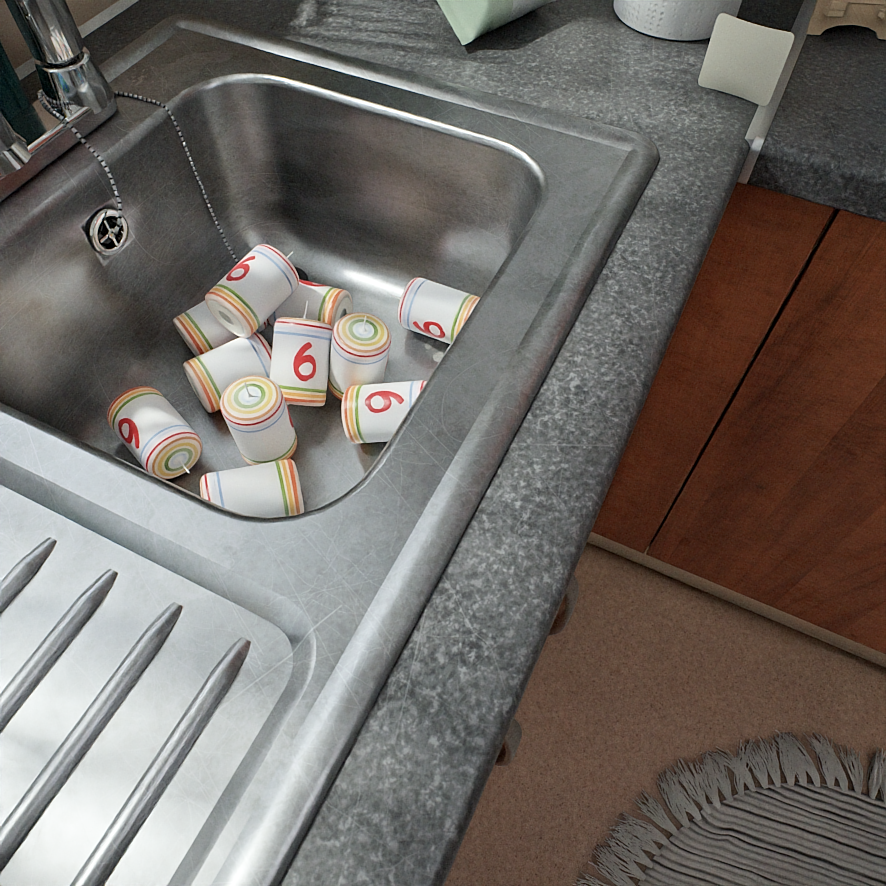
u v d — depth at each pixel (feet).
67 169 1.758
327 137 2.048
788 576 3.431
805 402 2.539
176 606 1.164
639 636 4.145
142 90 1.951
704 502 3.273
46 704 1.083
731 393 2.668
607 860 3.489
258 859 0.931
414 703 1.059
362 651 1.083
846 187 1.818
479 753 1.021
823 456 2.706
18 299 1.691
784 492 2.968
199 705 1.065
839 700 3.944
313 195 2.239
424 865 0.944
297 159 2.160
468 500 1.227
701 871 3.482
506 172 1.859
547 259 1.578
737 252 2.196
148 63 2.027
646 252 1.600
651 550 3.822
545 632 1.134
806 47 2.083
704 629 4.168
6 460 1.290
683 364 2.662
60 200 1.709
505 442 1.300
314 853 0.952
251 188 2.246
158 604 1.170
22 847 0.978
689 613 4.221
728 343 2.489
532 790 3.696
